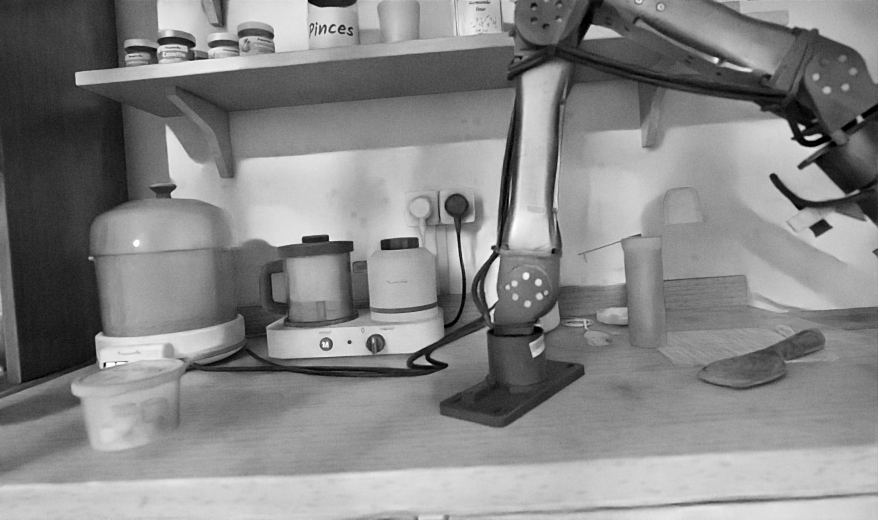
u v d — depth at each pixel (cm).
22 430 50.8
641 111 92.7
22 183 72.4
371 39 96.1
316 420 48.5
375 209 96.8
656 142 93.9
